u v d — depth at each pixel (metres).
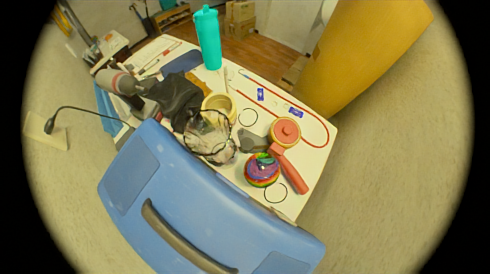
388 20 0.111
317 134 0.383
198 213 0.129
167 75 0.421
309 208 0.327
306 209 0.336
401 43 0.126
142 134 0.165
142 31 1.681
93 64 0.419
